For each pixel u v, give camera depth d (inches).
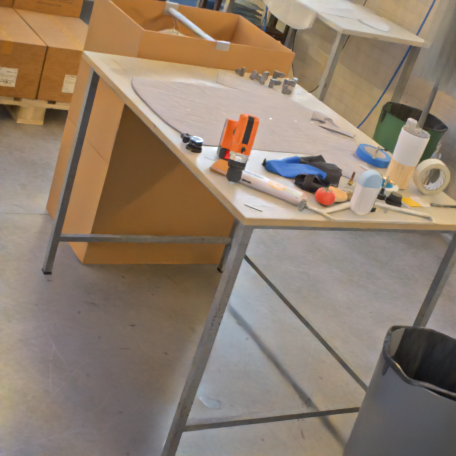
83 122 130.17
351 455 110.59
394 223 103.39
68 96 193.07
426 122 213.23
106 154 140.10
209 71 136.08
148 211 147.57
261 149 111.84
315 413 117.24
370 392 107.87
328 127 126.63
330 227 100.74
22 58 183.91
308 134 122.35
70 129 151.82
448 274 114.94
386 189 109.40
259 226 95.69
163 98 118.05
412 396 101.44
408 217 105.98
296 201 98.74
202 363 102.36
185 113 115.26
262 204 96.77
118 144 138.35
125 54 135.23
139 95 116.15
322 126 126.59
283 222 95.23
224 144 102.97
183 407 104.71
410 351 112.79
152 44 132.24
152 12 150.16
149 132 139.83
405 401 102.21
